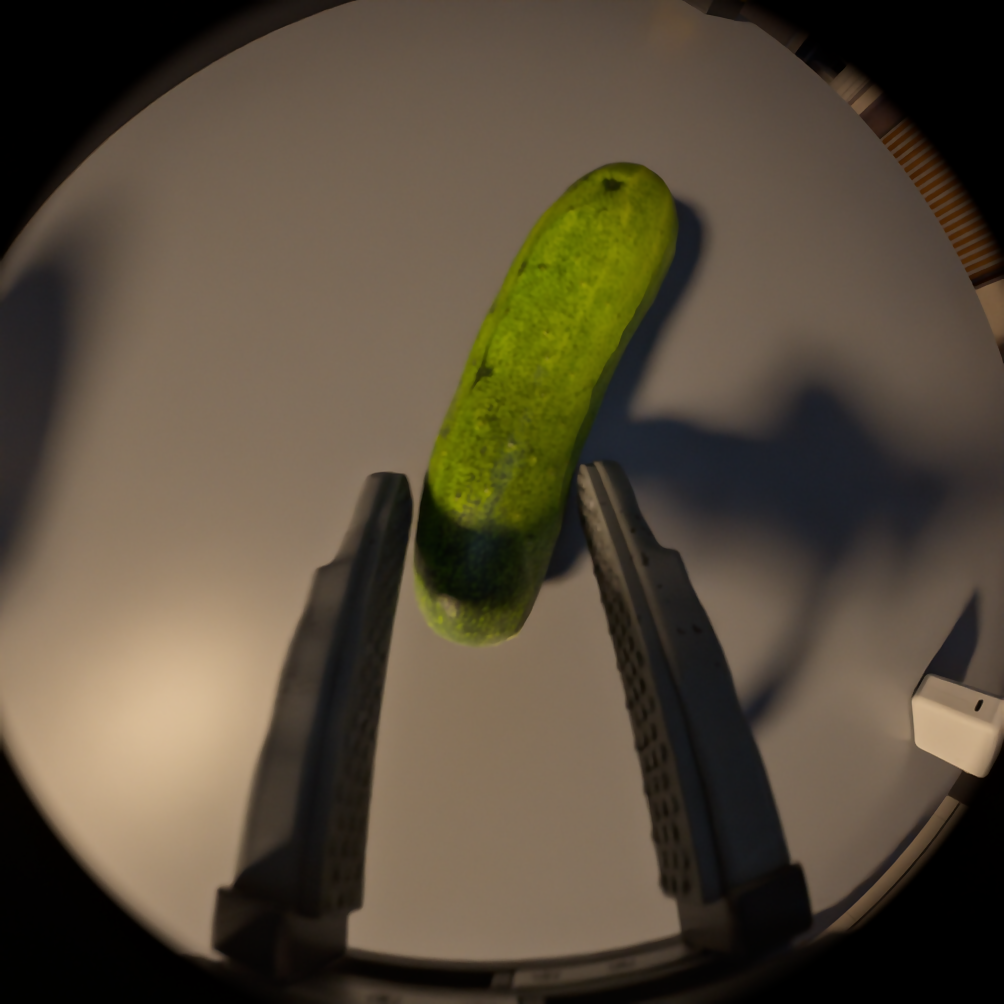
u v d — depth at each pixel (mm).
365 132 123
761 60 155
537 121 131
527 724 127
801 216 145
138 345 113
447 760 124
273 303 120
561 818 128
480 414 89
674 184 136
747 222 140
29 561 103
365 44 123
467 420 90
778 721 138
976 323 175
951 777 172
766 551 137
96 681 108
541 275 88
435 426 125
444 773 124
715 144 141
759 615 136
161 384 115
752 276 139
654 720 51
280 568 120
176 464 116
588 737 129
